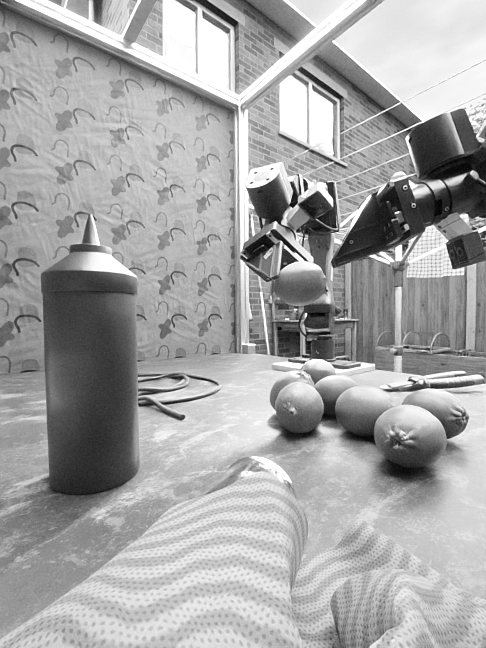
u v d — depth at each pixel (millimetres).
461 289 4020
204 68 4819
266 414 474
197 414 477
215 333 1221
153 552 109
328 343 826
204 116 1169
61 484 261
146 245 1048
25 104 833
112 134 972
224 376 776
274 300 4209
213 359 1081
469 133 399
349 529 195
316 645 136
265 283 4194
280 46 4268
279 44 4256
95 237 287
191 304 1155
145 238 1045
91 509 241
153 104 1049
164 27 3318
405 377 741
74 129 908
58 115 882
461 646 95
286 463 316
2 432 403
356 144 5446
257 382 703
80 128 917
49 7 826
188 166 1134
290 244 497
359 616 111
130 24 902
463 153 399
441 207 408
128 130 1002
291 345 4531
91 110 934
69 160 902
